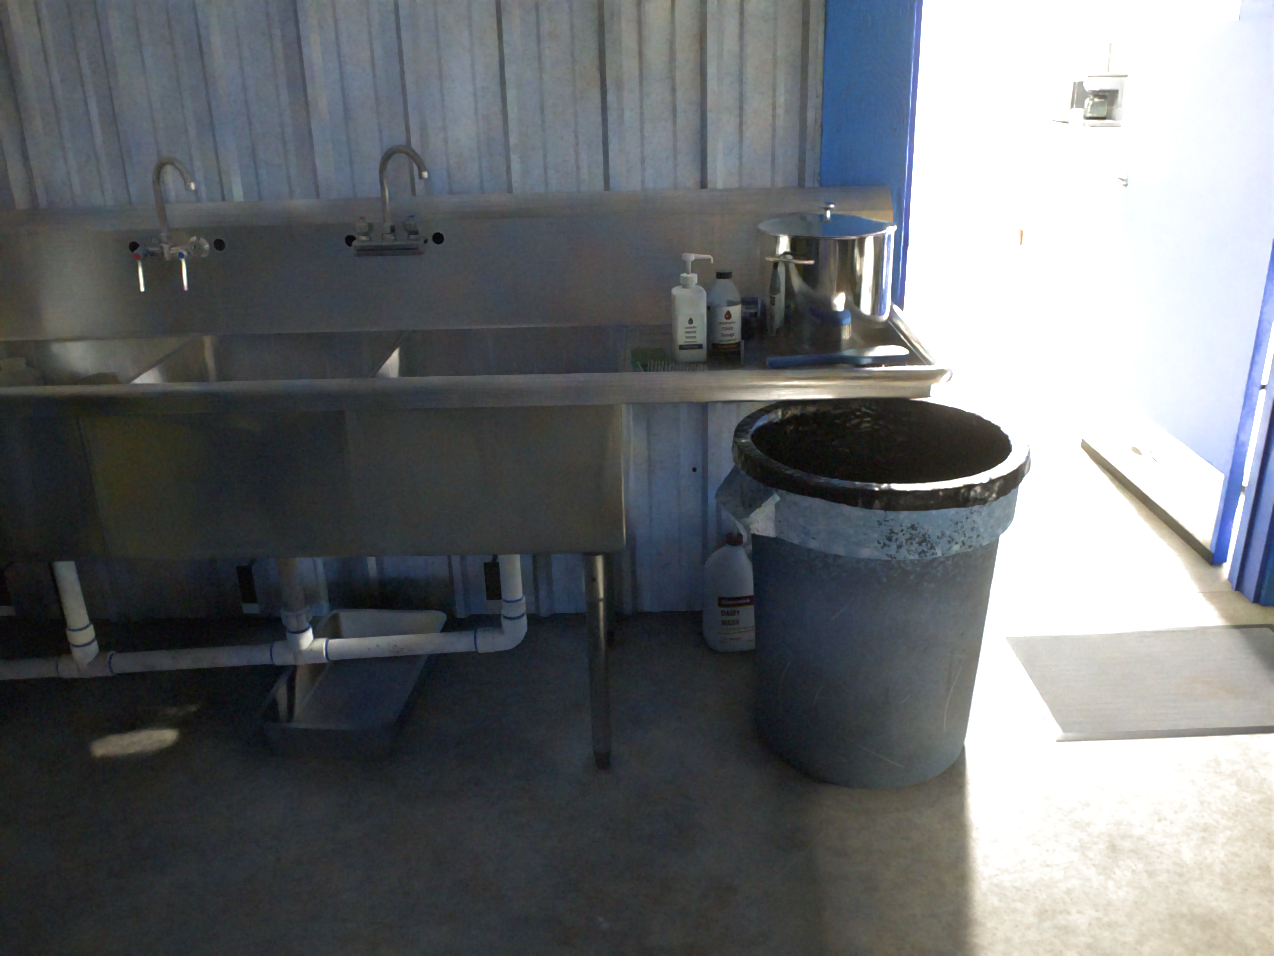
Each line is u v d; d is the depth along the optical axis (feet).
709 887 6.516
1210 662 8.675
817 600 6.863
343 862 6.781
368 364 8.489
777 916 6.282
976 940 6.064
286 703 8.161
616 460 6.699
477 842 6.935
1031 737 7.834
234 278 8.276
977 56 24.902
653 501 9.301
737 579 8.798
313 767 7.700
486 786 7.467
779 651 7.286
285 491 6.810
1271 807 7.025
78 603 8.123
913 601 6.698
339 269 8.247
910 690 6.988
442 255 8.203
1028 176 25.229
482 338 8.405
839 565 6.678
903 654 6.859
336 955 6.068
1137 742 7.736
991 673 8.644
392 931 6.233
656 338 7.957
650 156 8.227
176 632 9.553
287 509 6.856
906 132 8.038
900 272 8.488
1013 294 21.417
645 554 9.503
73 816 7.224
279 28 7.895
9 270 8.257
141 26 7.881
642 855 6.792
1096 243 21.406
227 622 9.706
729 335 7.367
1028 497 11.937
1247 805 7.053
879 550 6.478
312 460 6.722
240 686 8.712
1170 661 8.708
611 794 7.359
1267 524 9.312
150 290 8.314
